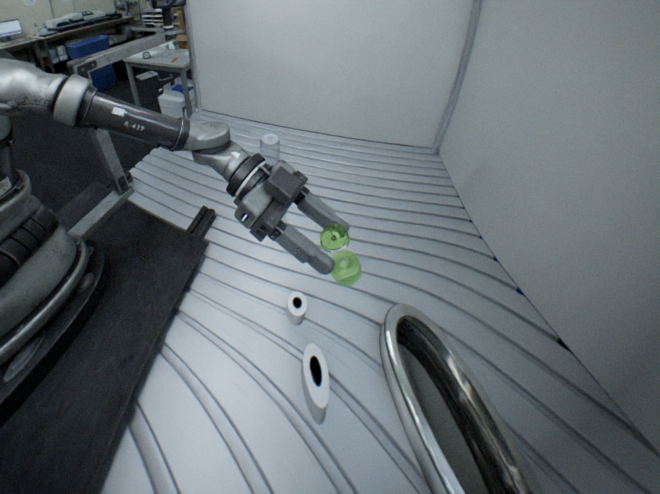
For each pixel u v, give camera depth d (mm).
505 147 428
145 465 262
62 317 301
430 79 725
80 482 244
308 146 873
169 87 2390
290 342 319
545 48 364
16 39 3039
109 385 275
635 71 276
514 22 441
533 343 336
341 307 361
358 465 258
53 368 291
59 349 291
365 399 282
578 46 320
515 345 336
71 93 212
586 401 312
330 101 890
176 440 267
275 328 334
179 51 2235
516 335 338
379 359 305
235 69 1002
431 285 378
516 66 427
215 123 342
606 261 297
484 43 558
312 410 266
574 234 317
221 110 1108
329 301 369
